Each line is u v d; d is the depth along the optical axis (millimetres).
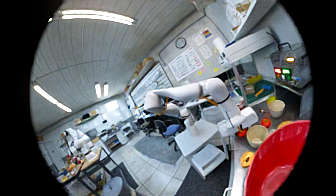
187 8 934
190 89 281
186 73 1732
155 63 2126
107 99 3313
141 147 2101
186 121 690
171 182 657
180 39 1491
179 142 714
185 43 1457
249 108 212
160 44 1820
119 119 3477
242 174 93
